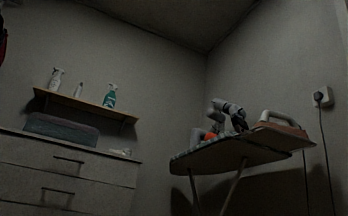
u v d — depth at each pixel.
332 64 1.204
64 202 1.313
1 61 1.670
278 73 1.559
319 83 1.241
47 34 2.095
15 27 2.004
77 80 2.056
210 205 1.816
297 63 1.429
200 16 2.340
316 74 1.276
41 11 2.150
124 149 1.650
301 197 1.139
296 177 1.197
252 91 1.763
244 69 1.959
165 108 2.307
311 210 1.074
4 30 1.583
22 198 1.244
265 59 1.735
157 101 2.299
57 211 1.285
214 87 2.373
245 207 1.465
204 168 1.629
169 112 2.309
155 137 2.157
